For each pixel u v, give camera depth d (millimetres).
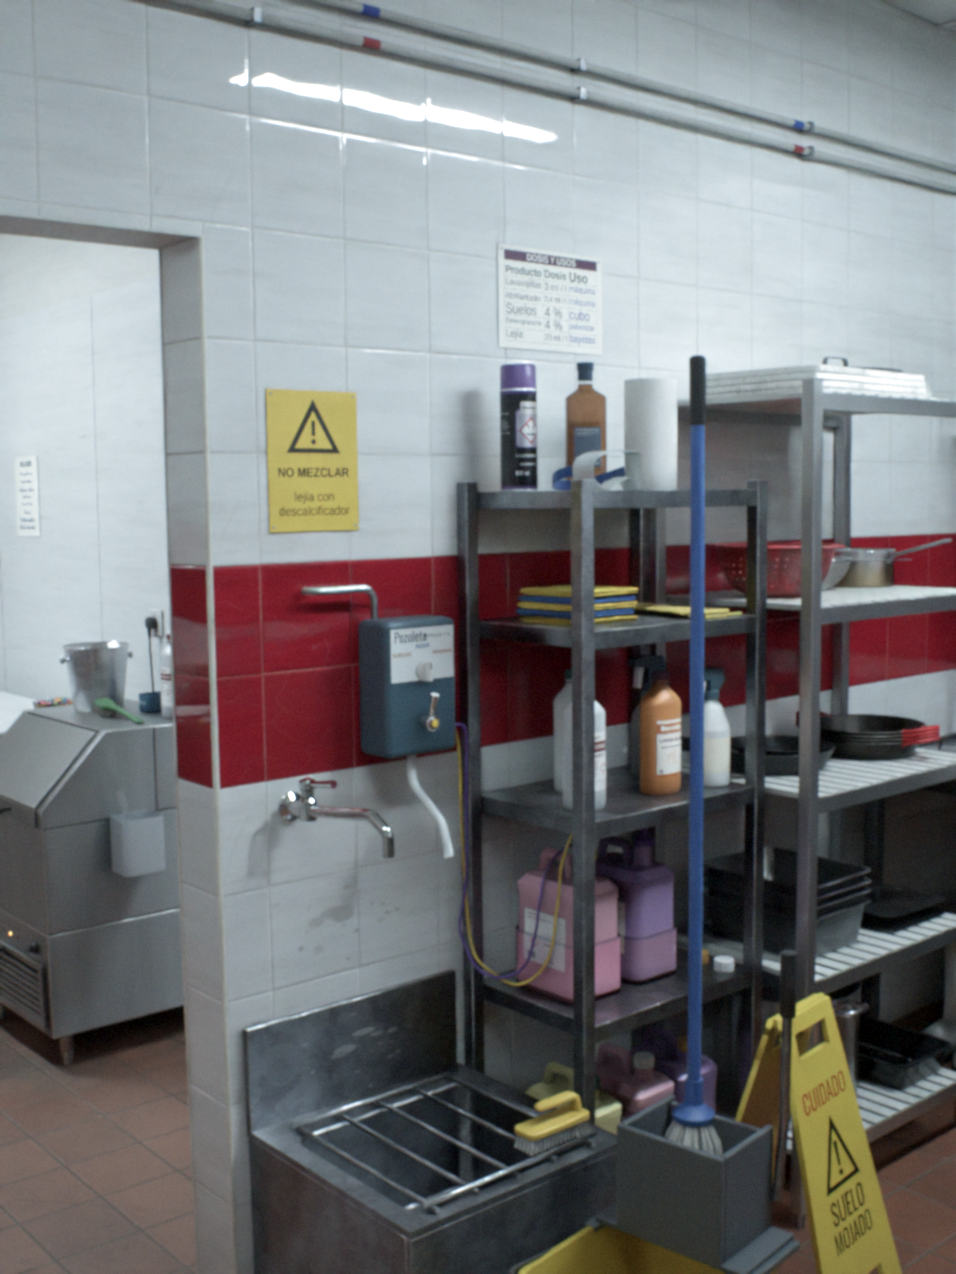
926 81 3821
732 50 3291
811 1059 2674
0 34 2173
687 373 3262
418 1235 2244
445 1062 2899
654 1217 2331
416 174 2718
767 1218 2358
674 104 3174
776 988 3460
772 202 3421
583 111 2992
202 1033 2638
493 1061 3013
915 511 3915
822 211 3553
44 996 3902
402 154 2693
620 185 3080
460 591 2845
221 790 2533
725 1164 2243
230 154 2453
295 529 2592
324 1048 2696
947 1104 3628
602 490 2597
